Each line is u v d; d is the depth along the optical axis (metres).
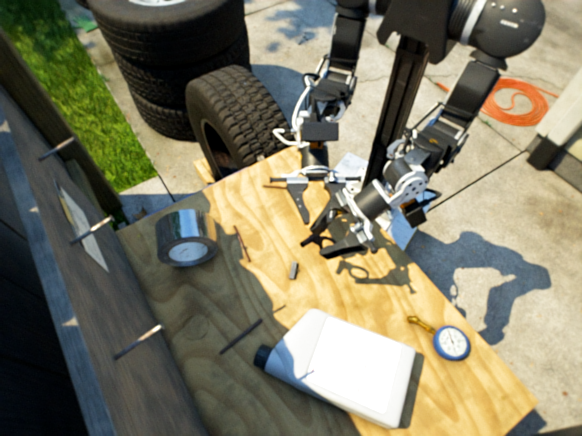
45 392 0.499
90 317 0.383
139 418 0.363
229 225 0.862
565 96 1.755
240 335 0.727
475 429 0.647
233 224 0.863
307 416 0.657
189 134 2.057
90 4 1.593
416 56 0.778
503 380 0.689
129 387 0.383
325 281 0.789
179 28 1.546
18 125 0.522
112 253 0.682
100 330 0.391
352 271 0.802
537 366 1.478
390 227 1.261
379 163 1.081
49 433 0.459
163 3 1.730
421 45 0.766
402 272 0.801
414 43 0.762
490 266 1.704
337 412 0.660
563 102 1.775
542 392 1.428
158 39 1.566
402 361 0.648
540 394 1.425
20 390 0.449
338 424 0.651
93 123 2.152
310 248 0.831
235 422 0.652
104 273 0.541
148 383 0.457
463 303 1.612
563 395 1.423
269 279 0.792
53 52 2.460
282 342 0.670
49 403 0.494
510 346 1.518
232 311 0.755
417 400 0.671
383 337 0.671
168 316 0.750
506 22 0.634
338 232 0.853
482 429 0.647
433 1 0.661
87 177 1.630
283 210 0.884
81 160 1.552
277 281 0.790
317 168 0.706
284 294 0.774
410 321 0.731
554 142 1.849
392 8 0.711
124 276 0.675
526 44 0.635
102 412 0.303
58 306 0.350
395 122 0.950
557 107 1.810
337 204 0.693
